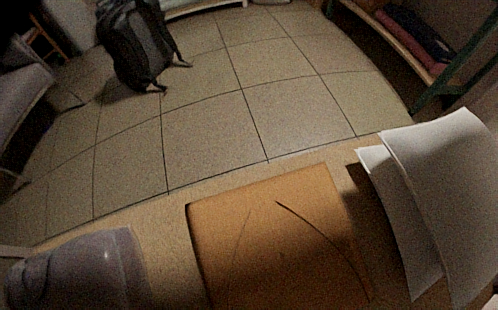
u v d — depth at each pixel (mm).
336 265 396
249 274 389
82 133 818
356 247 417
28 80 471
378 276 430
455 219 255
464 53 431
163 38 711
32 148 804
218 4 1066
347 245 410
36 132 842
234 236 409
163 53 820
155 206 469
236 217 421
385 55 1013
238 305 371
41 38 1478
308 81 897
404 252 388
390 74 954
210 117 825
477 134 281
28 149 803
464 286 238
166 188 733
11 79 399
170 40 752
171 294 412
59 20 702
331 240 406
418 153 292
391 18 727
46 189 724
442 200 268
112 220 455
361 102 870
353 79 917
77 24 834
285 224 418
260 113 832
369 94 890
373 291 398
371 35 1084
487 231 226
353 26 1108
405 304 408
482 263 224
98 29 474
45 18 607
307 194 437
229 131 805
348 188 489
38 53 1276
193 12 1153
